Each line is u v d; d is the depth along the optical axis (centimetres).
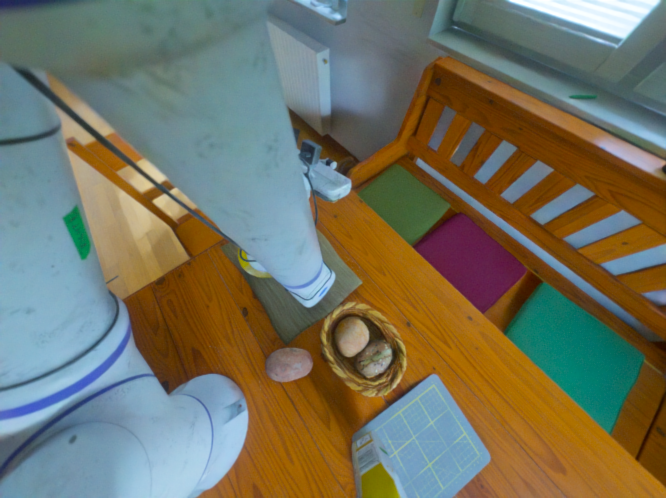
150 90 8.0
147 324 55.8
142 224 155.7
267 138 12.4
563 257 84.0
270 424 46.5
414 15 86.1
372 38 106.7
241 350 53.0
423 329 55.1
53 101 14.1
